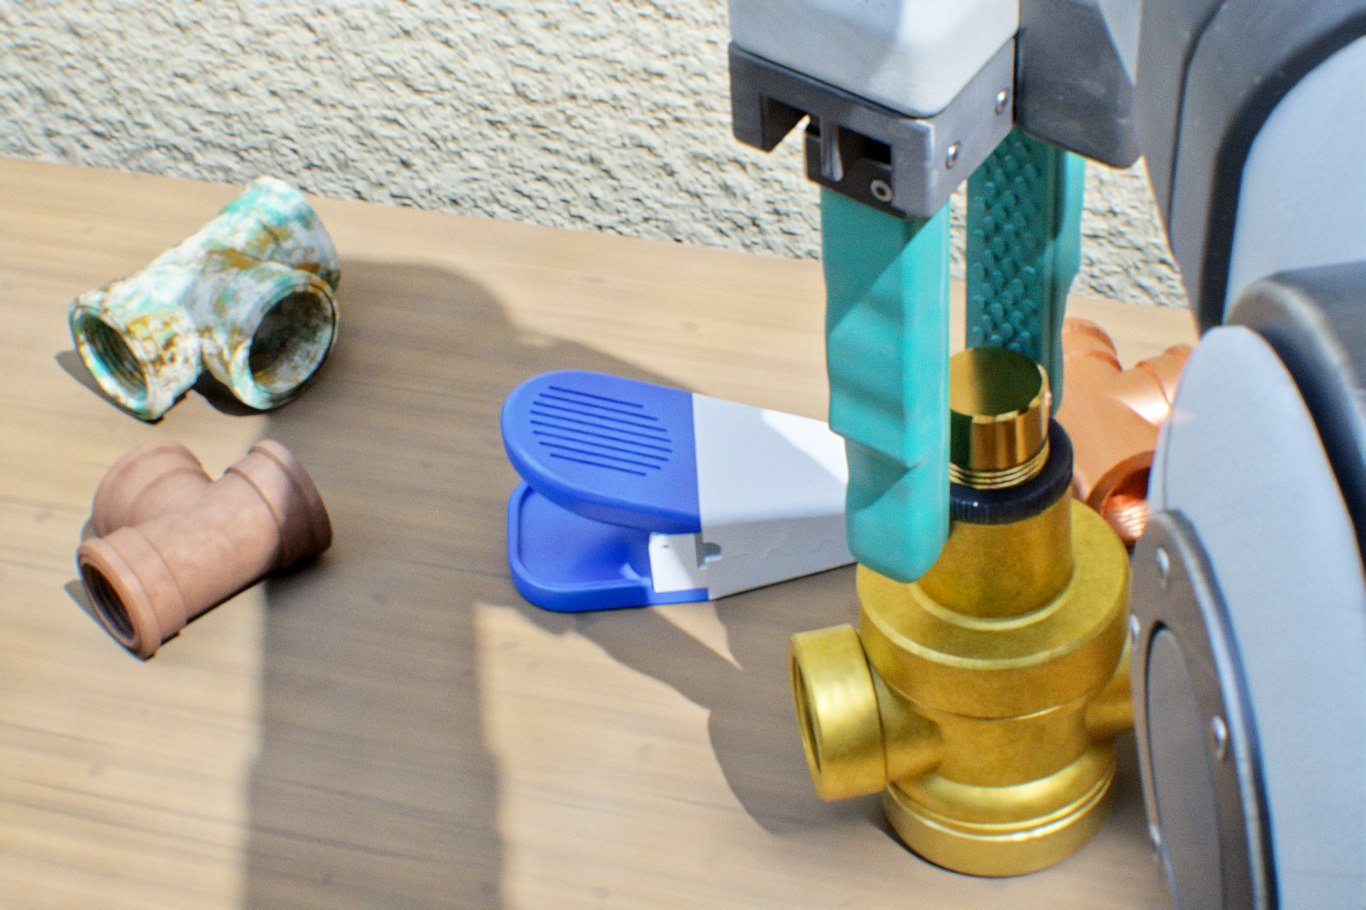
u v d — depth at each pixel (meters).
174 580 0.713
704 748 0.689
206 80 0.870
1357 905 0.199
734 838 0.669
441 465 0.766
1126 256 0.812
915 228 0.534
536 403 0.719
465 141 0.856
